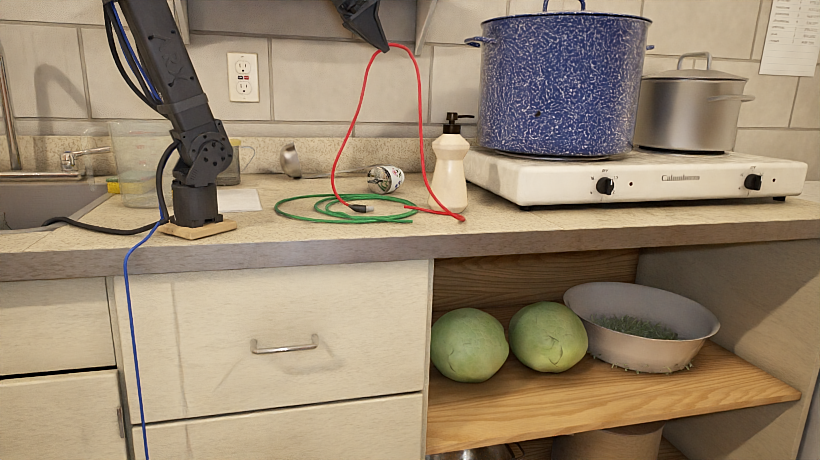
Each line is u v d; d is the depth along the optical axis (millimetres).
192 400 769
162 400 758
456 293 1513
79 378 721
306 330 785
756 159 1103
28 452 729
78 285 707
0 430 712
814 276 1105
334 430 841
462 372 1082
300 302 771
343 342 805
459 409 1043
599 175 954
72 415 731
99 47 1148
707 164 1015
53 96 1151
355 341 810
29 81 1133
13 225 1061
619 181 968
